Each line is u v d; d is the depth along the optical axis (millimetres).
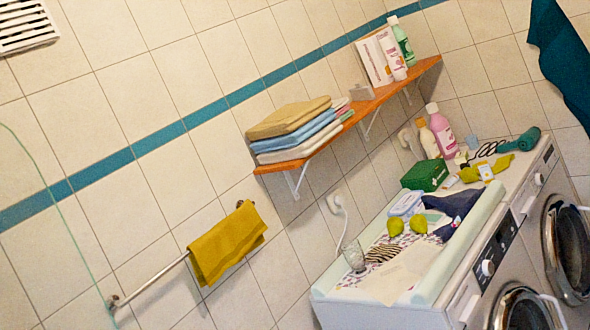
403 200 2273
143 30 1793
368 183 2438
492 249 1912
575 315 2269
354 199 2346
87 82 1618
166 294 1645
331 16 2524
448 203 2101
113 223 1579
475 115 2781
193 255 1678
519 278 2009
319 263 2115
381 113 2630
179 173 1766
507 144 2506
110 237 1564
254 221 1834
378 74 2519
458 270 1764
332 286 1926
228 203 1875
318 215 2170
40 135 1493
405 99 2808
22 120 1470
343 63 2508
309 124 1883
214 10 2028
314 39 2400
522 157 2403
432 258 1822
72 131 1555
